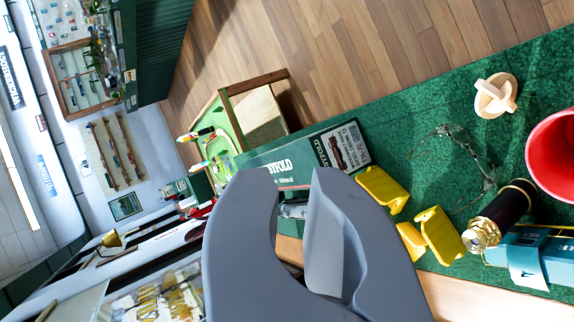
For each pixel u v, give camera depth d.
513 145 0.426
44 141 6.099
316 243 0.151
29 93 6.065
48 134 6.145
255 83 1.883
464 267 0.589
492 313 0.559
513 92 0.367
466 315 0.624
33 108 6.071
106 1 2.299
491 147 0.459
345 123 0.708
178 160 7.165
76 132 6.377
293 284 0.094
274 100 1.988
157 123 7.081
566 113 0.279
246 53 2.381
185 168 7.199
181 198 4.164
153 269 2.717
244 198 0.130
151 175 6.902
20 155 5.881
